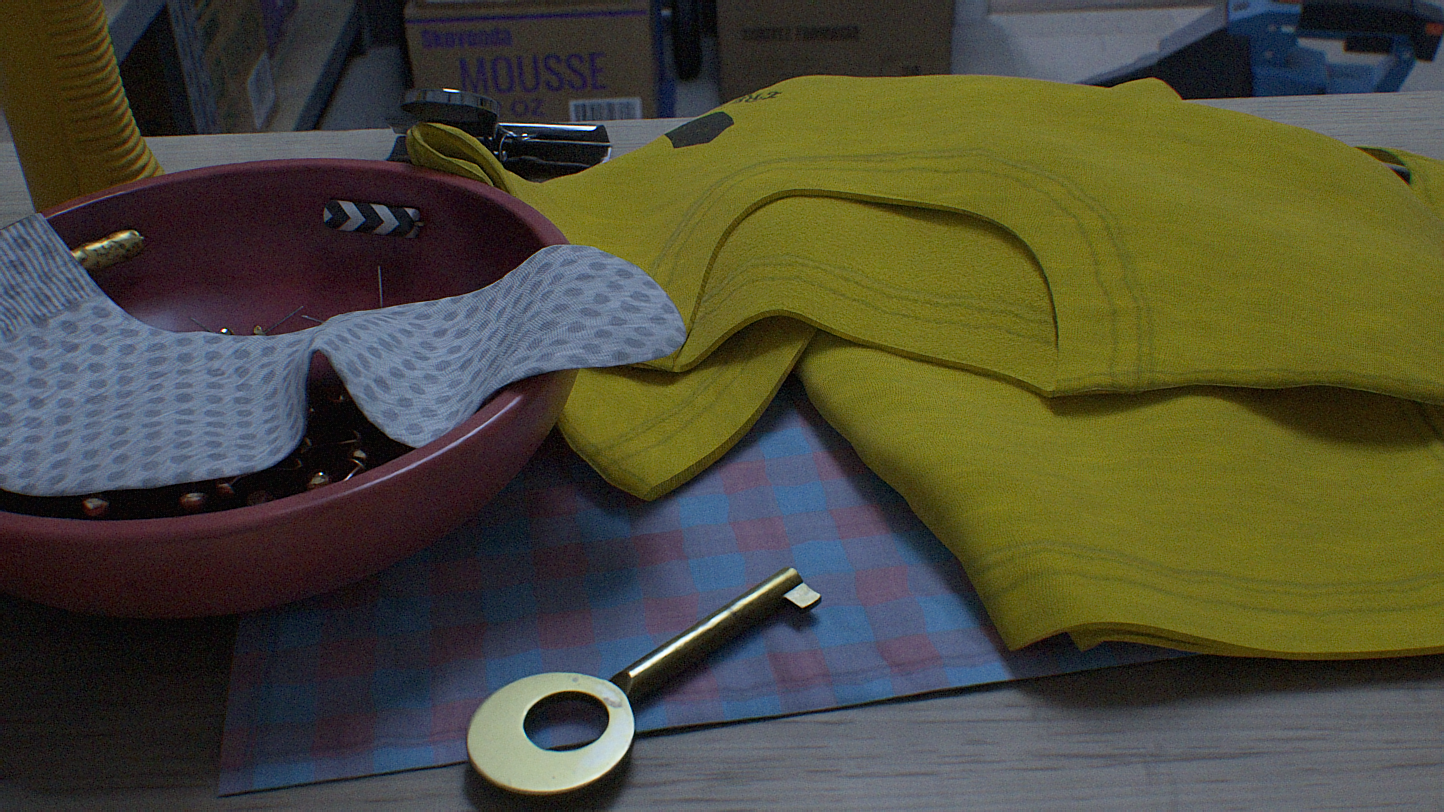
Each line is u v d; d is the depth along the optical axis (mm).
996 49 2962
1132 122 492
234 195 468
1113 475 395
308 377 385
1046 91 506
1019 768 340
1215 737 345
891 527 402
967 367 437
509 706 349
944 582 385
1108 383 417
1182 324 426
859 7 2672
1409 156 528
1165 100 498
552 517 411
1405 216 468
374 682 365
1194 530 381
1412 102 593
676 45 2816
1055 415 419
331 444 407
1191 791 333
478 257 453
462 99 516
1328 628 361
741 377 443
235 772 345
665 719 352
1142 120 492
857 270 459
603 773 333
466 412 385
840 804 333
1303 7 2499
